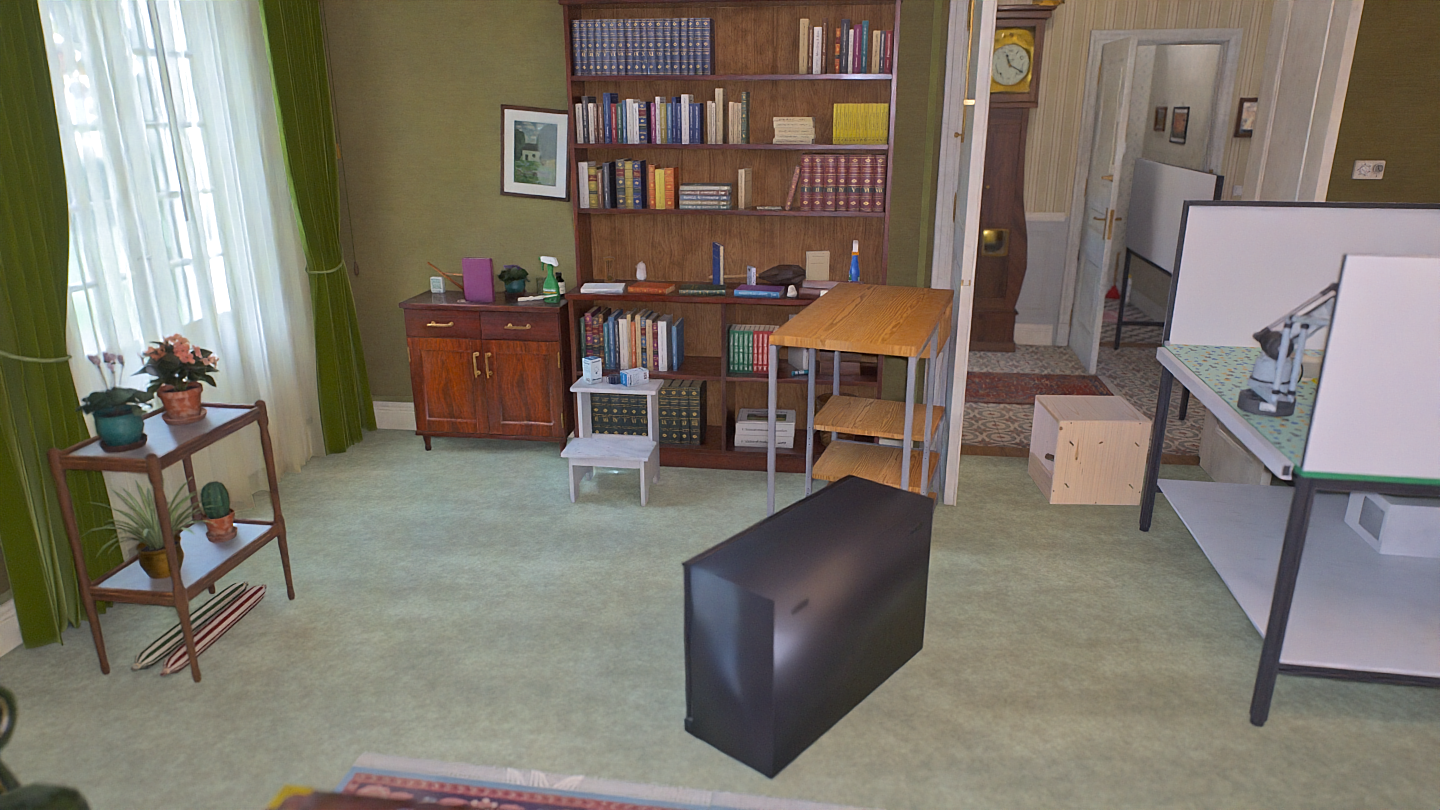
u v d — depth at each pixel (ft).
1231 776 8.289
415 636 10.496
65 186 10.205
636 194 14.552
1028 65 20.570
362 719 9.084
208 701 9.363
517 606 11.116
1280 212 11.623
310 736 8.842
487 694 9.463
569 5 13.816
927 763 8.461
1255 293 11.960
